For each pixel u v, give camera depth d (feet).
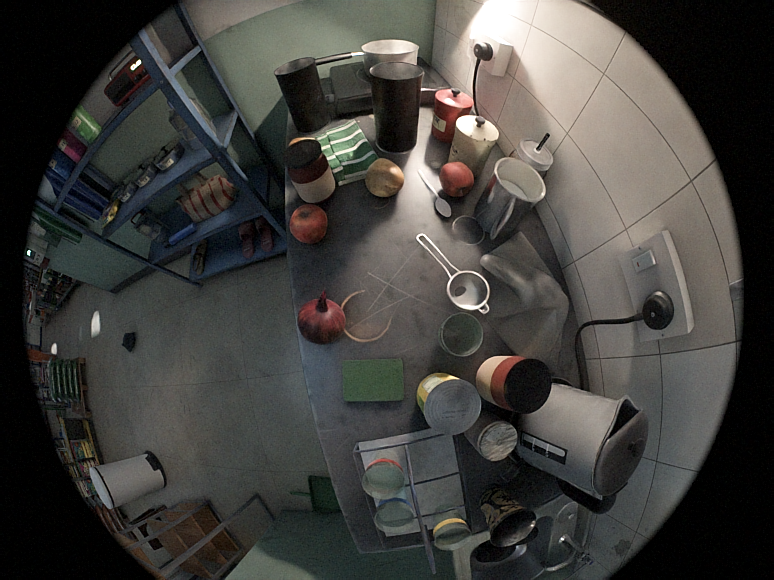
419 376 1.252
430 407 0.906
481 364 1.249
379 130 1.431
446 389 0.921
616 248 0.832
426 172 1.556
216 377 3.998
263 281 4.416
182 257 4.702
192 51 0.852
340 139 1.665
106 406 3.740
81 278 3.013
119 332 4.332
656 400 0.564
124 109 0.667
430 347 1.285
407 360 1.274
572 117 0.780
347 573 1.609
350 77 1.658
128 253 2.355
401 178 1.355
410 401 1.222
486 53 0.957
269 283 4.400
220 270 4.103
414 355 1.279
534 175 1.073
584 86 0.570
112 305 4.571
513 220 1.207
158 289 4.546
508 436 0.888
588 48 0.366
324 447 1.173
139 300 4.520
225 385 3.958
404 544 0.978
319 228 1.292
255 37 1.199
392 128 1.360
